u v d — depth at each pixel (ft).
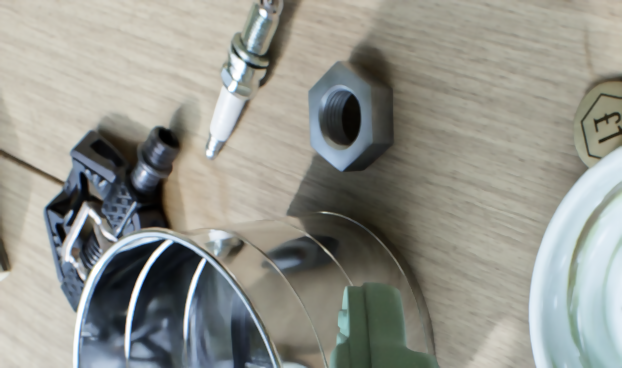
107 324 0.842
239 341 1.057
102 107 1.167
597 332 0.780
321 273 0.778
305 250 0.791
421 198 0.895
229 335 1.047
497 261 0.859
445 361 0.924
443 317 0.913
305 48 0.941
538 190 0.815
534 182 0.816
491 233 0.856
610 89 0.743
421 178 0.890
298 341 0.699
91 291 0.789
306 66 0.946
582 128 0.766
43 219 1.309
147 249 0.795
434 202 0.887
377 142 0.865
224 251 0.707
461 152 0.855
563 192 0.801
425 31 0.848
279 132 0.990
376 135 0.862
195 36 1.035
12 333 1.438
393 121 0.894
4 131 1.318
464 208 0.868
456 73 0.839
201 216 1.100
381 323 0.377
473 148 0.846
